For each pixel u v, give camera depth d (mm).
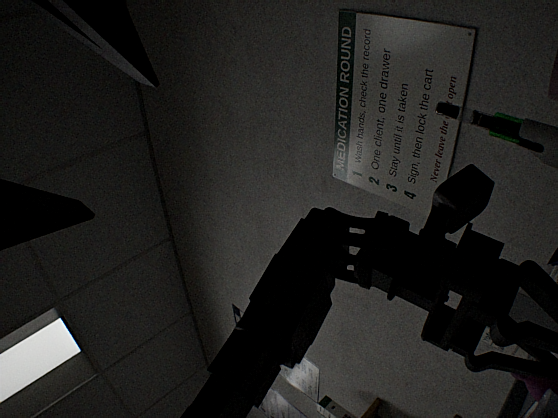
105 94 1450
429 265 274
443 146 755
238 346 243
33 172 1341
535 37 548
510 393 631
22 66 1164
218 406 218
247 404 245
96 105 1440
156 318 2150
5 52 1100
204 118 1320
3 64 1111
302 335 275
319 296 281
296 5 849
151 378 2305
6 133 1209
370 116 847
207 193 1541
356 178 958
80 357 1911
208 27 1093
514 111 630
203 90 1251
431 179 809
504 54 597
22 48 1139
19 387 1604
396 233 283
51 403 1772
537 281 211
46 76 1244
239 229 1490
